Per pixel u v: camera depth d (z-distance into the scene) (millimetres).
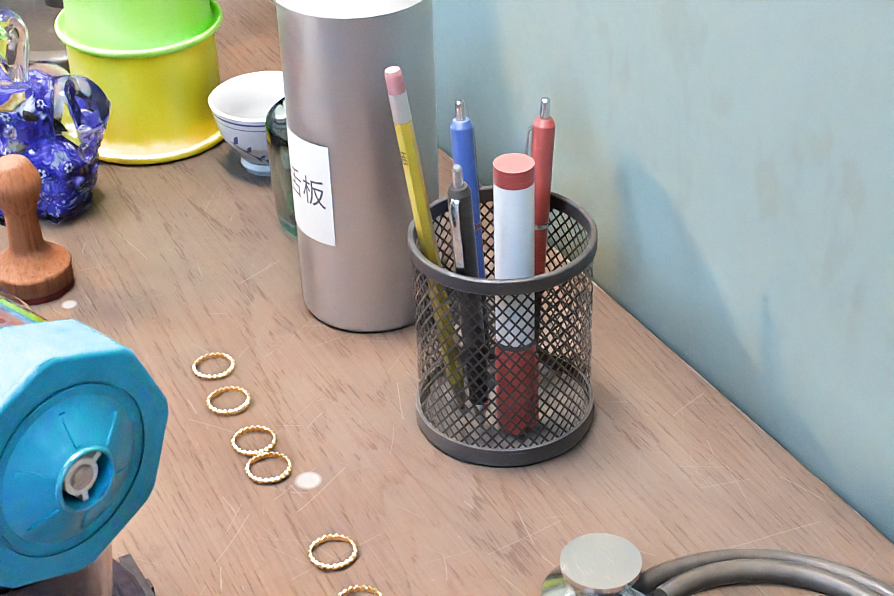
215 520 696
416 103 754
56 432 467
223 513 699
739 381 751
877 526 685
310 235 792
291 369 787
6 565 475
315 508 701
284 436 743
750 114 683
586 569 629
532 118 862
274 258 873
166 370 789
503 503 700
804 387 705
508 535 683
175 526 693
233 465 727
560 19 805
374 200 768
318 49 728
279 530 689
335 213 774
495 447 715
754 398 743
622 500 699
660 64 734
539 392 761
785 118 662
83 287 854
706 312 760
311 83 741
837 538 675
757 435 734
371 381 777
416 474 718
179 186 942
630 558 634
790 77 651
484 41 887
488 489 708
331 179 764
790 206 676
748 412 751
